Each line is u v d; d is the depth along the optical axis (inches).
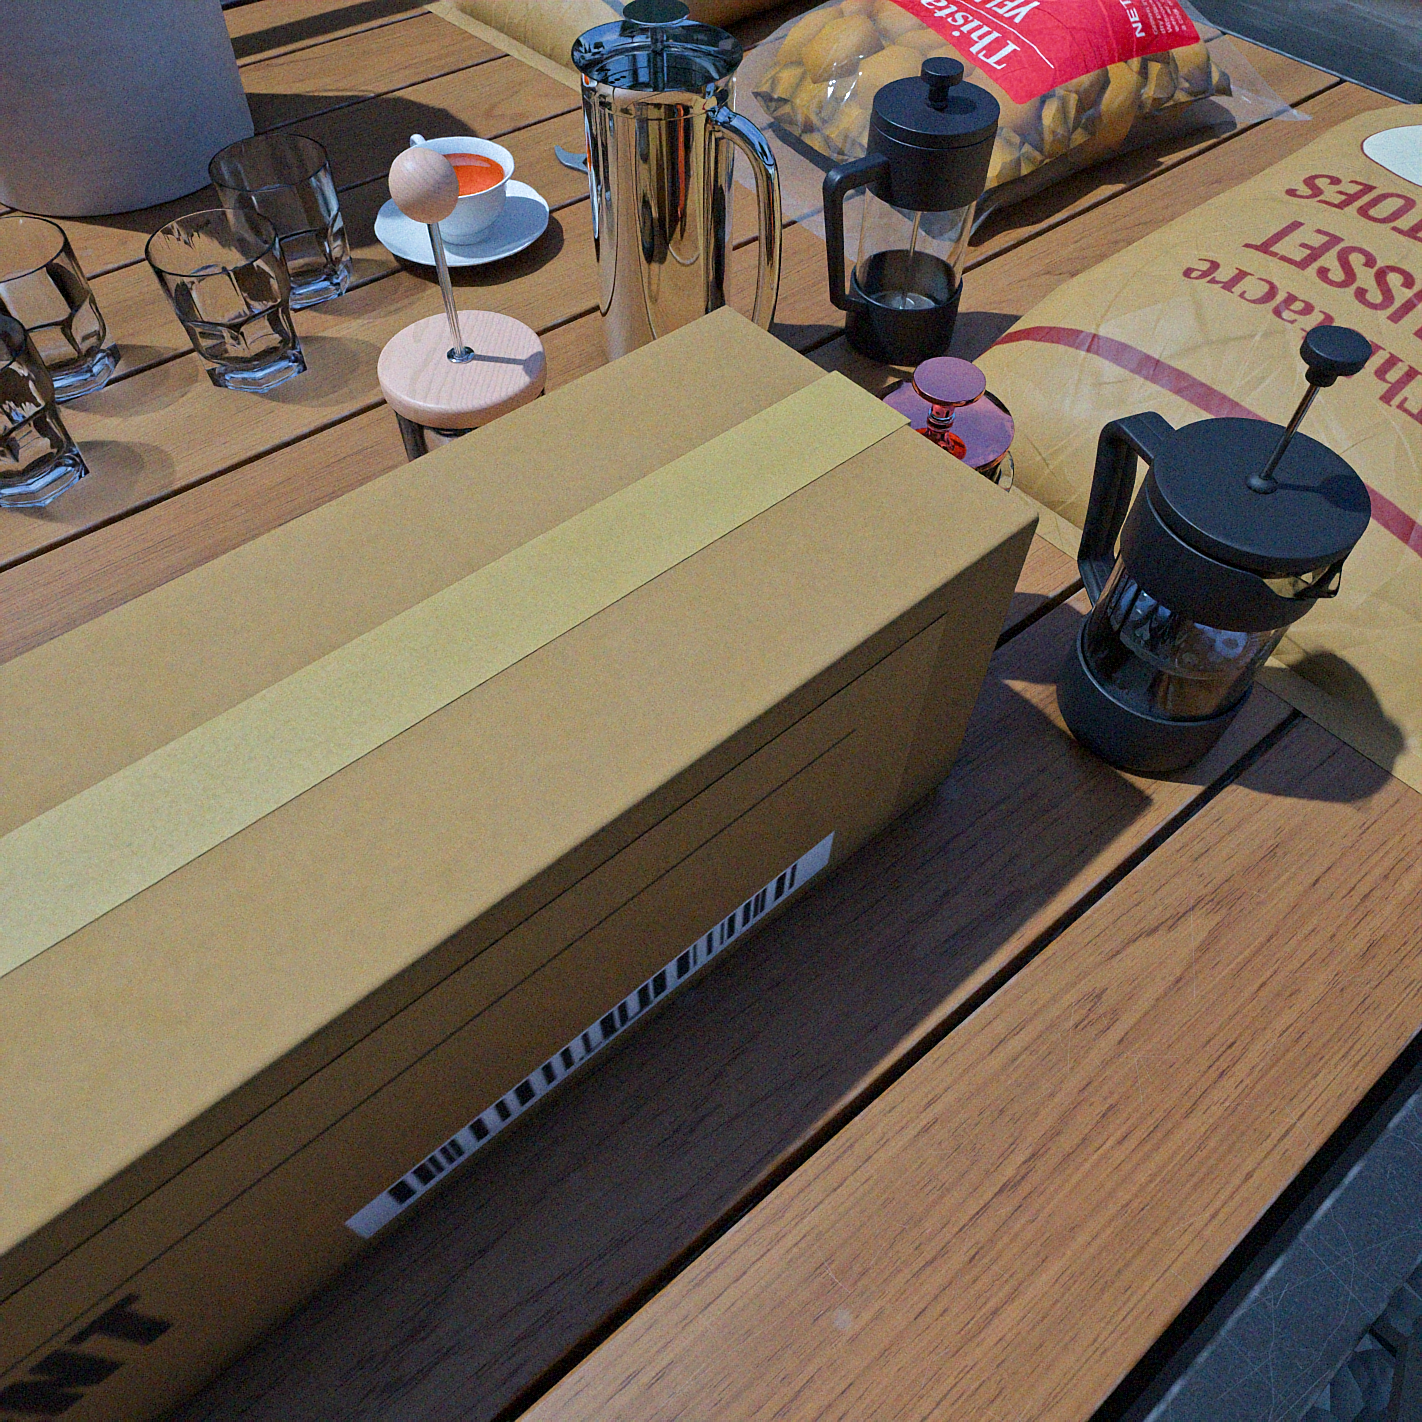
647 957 17.66
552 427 18.28
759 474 17.58
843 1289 17.46
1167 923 21.39
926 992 20.49
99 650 15.25
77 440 29.94
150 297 34.13
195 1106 11.48
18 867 13.16
